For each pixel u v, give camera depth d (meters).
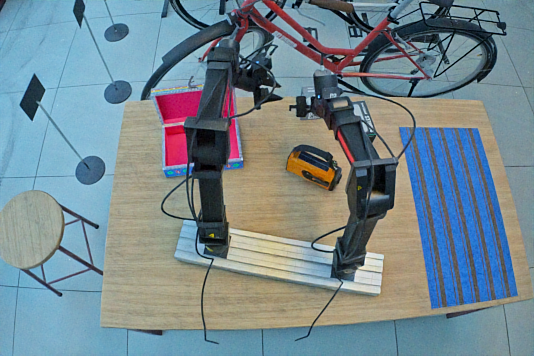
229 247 1.152
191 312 1.099
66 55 2.287
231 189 1.266
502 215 1.260
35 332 1.590
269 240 1.160
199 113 0.821
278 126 1.373
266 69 0.931
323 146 1.346
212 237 1.040
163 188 1.259
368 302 1.129
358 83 2.251
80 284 1.706
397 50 1.859
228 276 1.149
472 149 1.363
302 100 1.113
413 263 1.183
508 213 1.264
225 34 1.536
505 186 1.309
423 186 1.291
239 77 1.023
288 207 1.248
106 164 1.973
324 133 1.368
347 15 2.247
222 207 0.989
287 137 1.355
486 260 1.186
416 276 1.165
